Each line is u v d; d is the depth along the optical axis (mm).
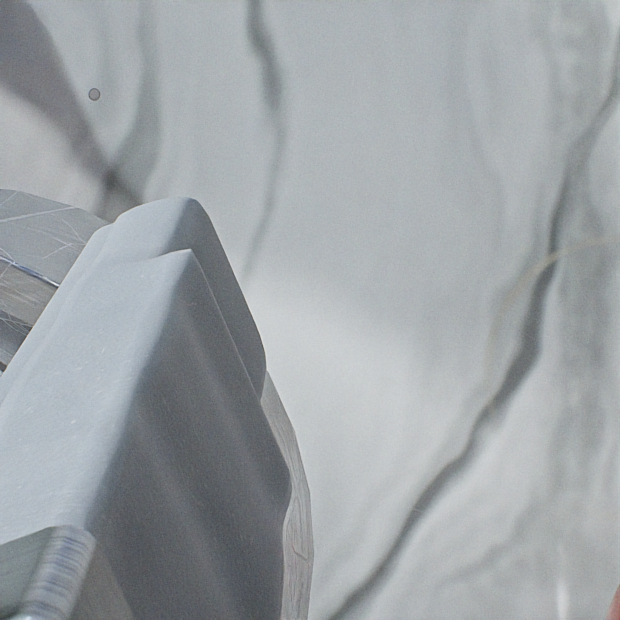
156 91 353
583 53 358
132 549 87
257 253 350
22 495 88
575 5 359
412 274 351
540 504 346
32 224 196
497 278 351
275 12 356
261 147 353
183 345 117
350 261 351
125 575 84
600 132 356
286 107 354
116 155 351
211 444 114
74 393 105
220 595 103
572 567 345
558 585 344
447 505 345
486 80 356
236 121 353
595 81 357
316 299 349
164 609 89
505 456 347
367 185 353
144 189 351
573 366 350
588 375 350
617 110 356
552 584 344
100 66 354
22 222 195
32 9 354
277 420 209
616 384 350
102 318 121
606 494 347
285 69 355
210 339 130
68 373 109
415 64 356
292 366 348
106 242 153
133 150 352
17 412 105
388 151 354
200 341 126
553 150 355
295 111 354
